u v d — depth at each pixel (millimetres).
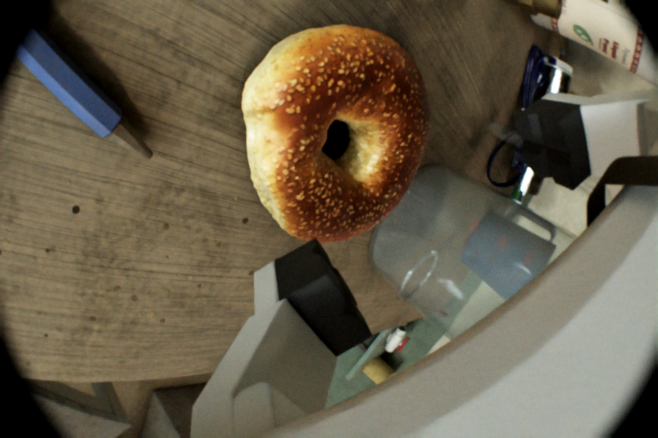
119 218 100
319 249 64
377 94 122
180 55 87
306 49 100
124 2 63
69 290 93
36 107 59
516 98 315
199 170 116
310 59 100
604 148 54
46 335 89
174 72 89
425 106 144
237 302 171
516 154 324
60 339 96
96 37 63
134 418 1408
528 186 354
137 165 96
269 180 119
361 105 121
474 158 302
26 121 58
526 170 351
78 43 60
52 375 95
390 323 394
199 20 84
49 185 73
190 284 140
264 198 135
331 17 117
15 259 69
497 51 228
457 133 247
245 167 130
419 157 159
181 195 115
